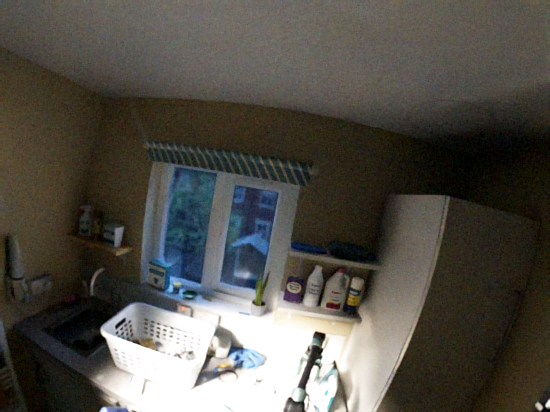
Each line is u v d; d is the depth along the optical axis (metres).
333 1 0.404
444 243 0.636
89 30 0.539
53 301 1.063
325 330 1.247
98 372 0.765
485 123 0.716
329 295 1.097
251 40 0.621
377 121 1.089
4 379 0.638
